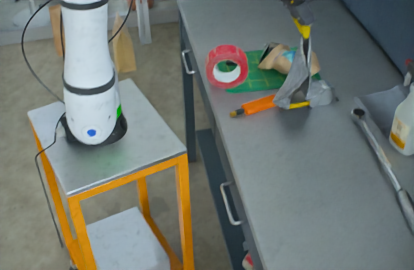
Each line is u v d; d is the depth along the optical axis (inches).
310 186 53.07
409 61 52.06
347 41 73.56
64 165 59.55
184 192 65.02
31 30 144.85
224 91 65.16
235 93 64.81
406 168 54.55
